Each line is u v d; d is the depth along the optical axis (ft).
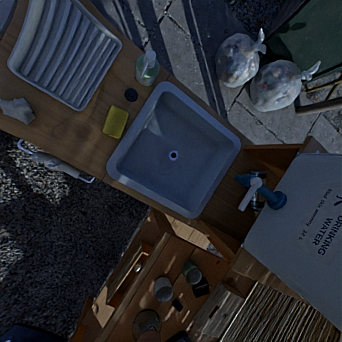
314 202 1.332
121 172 2.374
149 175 2.833
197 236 4.588
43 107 1.995
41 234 4.235
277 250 1.374
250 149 2.669
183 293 2.812
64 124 2.074
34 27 1.894
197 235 4.583
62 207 4.314
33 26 1.888
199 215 2.765
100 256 4.714
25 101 1.887
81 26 1.990
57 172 4.141
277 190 1.673
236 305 2.872
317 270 1.095
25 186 4.014
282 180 1.687
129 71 2.190
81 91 2.063
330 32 3.887
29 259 4.303
